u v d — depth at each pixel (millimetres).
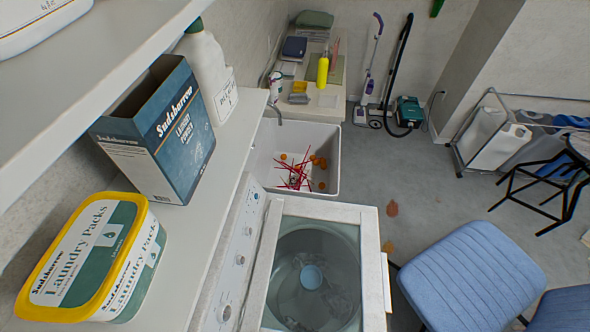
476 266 1426
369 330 869
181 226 497
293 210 1166
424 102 3091
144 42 234
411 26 2301
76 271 331
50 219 441
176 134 450
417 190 2356
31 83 189
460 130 2585
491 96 2250
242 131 673
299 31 2305
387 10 2398
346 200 2279
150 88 507
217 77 597
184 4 296
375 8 2400
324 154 1860
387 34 2562
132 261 371
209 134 589
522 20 1778
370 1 2362
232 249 942
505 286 1362
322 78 1792
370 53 2736
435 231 2094
